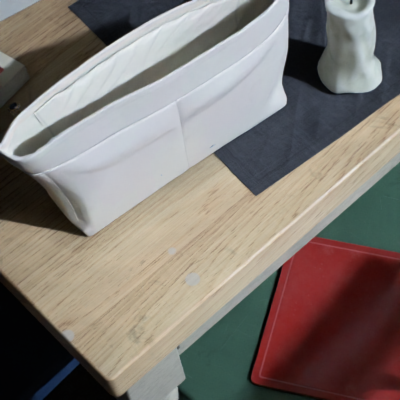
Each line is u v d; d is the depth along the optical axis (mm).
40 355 1332
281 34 1027
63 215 1069
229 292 1033
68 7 1209
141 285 1020
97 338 996
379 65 1111
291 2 1180
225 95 1023
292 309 1323
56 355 1330
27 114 958
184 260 1029
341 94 1109
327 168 1066
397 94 1102
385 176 1415
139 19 1189
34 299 1024
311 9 1172
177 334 1009
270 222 1041
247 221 1044
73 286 1027
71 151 958
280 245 1048
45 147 931
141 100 961
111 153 980
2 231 1066
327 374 1275
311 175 1064
